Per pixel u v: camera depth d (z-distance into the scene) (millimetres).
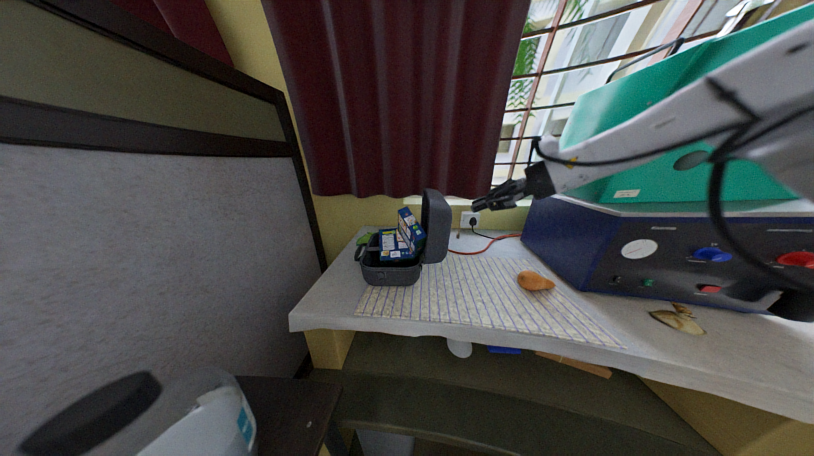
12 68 409
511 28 683
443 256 566
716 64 441
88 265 446
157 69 532
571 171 322
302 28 753
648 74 517
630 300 609
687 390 620
